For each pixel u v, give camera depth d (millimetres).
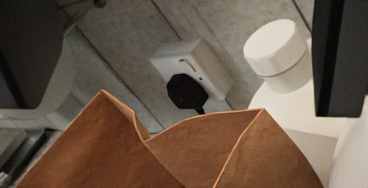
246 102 759
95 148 360
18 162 1203
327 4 72
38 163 337
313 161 394
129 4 725
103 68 905
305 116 397
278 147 245
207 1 637
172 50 718
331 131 370
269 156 240
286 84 423
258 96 450
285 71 414
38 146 1246
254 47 425
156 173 393
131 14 740
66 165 349
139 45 791
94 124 361
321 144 377
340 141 222
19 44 88
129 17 748
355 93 79
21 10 88
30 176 334
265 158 239
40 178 338
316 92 86
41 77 96
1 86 88
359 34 71
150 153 389
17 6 87
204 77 699
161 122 948
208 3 639
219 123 264
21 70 89
